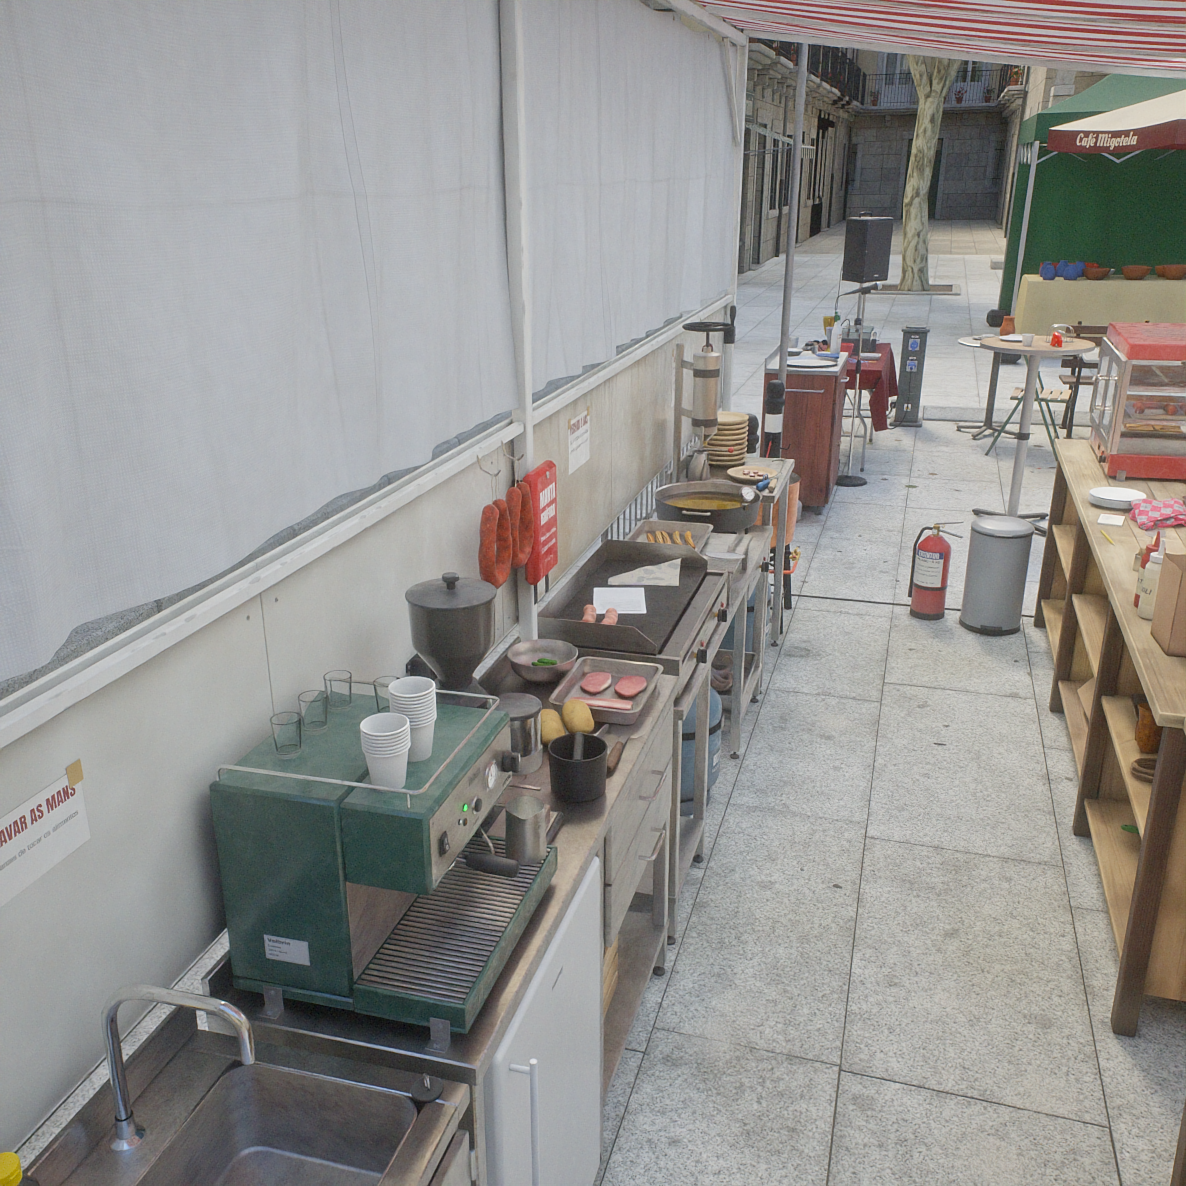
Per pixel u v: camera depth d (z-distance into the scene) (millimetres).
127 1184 1444
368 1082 1592
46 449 1292
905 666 5027
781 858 3630
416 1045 1656
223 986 1746
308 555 1819
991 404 9231
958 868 3587
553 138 2816
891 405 9695
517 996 1764
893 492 7718
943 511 7288
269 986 1719
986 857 3645
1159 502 3987
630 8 3386
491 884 1907
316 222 1856
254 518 1699
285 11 1660
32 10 1241
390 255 2079
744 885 3494
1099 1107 2698
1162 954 2830
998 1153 2571
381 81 1974
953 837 3752
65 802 1399
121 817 1503
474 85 2341
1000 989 3069
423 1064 1641
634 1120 2649
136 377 1428
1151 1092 2745
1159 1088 2757
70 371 1343
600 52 3159
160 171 1448
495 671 2766
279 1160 1656
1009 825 3823
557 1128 2092
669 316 4293
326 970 1679
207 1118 1580
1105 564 3572
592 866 2184
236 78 1582
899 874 3554
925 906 3404
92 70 1325
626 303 3665
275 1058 1636
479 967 1712
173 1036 1636
